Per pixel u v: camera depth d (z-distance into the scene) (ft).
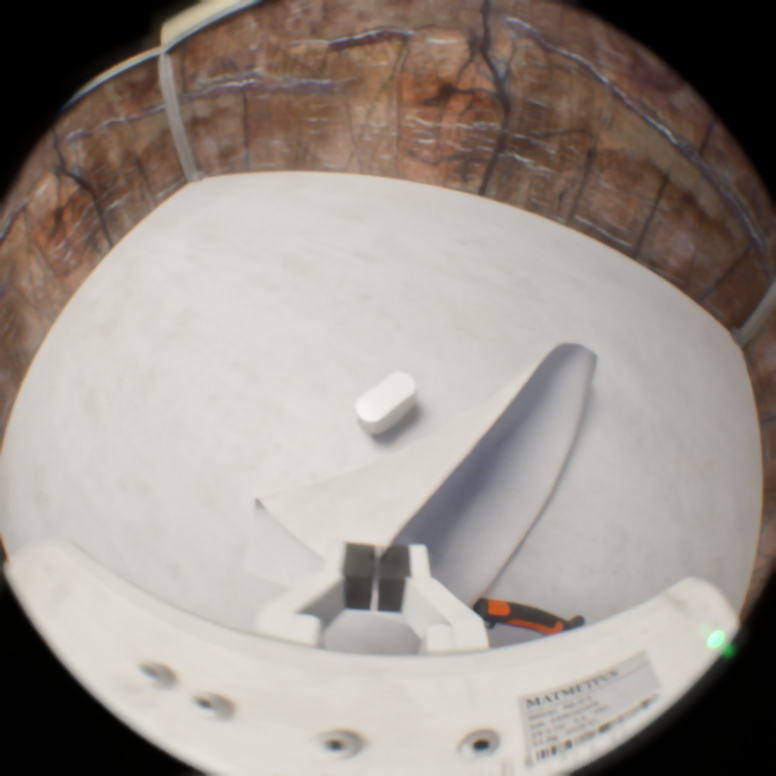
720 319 1.253
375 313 1.146
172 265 1.380
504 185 1.521
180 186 2.027
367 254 1.324
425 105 1.222
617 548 0.704
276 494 0.674
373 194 1.639
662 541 0.681
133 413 0.934
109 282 1.390
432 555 0.702
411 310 1.154
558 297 1.220
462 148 1.409
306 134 1.591
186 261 1.383
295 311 1.156
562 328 1.130
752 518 0.565
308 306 1.167
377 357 1.050
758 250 0.571
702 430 0.881
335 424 0.933
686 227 1.005
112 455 0.842
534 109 0.997
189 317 1.165
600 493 0.804
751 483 0.677
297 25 0.732
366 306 1.163
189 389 0.989
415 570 0.248
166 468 0.840
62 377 1.021
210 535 0.748
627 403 0.961
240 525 0.772
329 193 1.662
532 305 1.185
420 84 1.098
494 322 1.132
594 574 0.673
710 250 0.970
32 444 0.800
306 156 1.766
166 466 0.843
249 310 1.167
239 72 1.086
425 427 0.929
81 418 0.909
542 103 0.940
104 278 1.428
